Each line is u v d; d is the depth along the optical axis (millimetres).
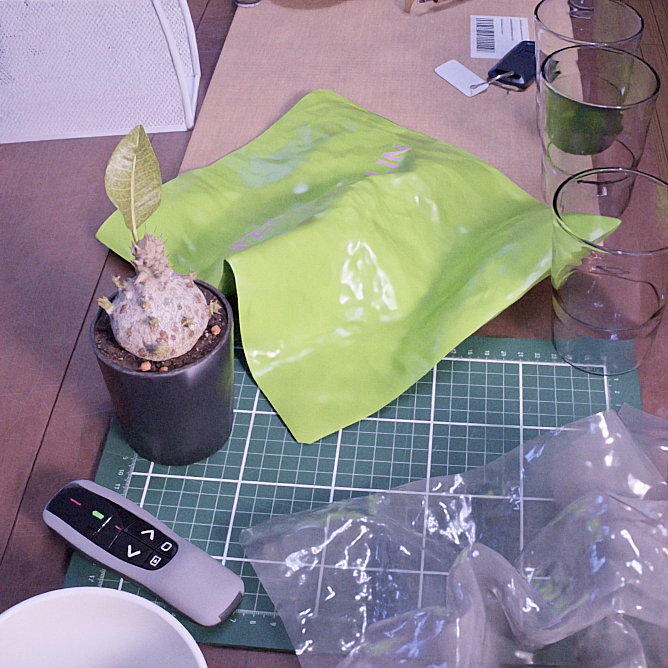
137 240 534
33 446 623
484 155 804
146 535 542
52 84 813
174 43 795
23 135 853
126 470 604
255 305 643
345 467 603
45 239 757
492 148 810
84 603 480
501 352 662
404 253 700
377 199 710
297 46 925
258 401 639
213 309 562
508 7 970
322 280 671
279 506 585
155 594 527
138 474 602
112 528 546
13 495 598
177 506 586
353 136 802
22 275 731
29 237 760
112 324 557
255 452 612
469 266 703
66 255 744
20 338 687
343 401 632
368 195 706
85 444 624
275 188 774
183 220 742
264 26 953
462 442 613
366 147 789
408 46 921
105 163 820
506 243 680
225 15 981
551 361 655
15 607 469
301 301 663
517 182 780
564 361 655
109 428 632
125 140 513
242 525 576
